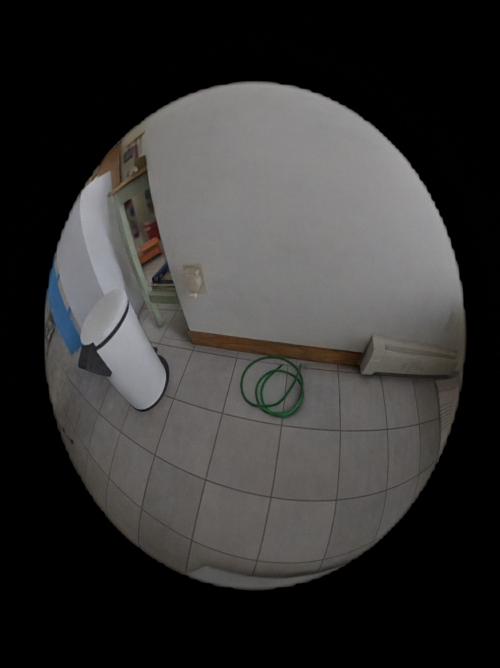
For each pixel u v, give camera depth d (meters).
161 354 0.927
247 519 0.462
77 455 0.465
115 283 0.875
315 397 0.733
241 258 0.592
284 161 0.363
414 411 0.590
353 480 0.497
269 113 0.264
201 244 0.582
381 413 0.636
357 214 0.403
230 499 0.511
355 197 0.372
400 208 0.325
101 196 0.558
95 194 0.482
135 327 0.587
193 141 0.340
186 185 0.443
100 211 0.600
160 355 0.912
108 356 0.478
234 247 0.570
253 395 0.763
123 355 0.529
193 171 0.411
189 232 0.556
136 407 0.703
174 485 0.532
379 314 0.595
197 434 0.667
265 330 0.790
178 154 0.368
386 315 0.587
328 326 0.699
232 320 0.793
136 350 0.589
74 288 0.654
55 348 1.063
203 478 0.560
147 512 0.432
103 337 0.439
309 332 0.742
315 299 0.633
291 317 0.713
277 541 0.398
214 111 0.264
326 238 0.482
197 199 0.474
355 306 0.606
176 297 0.862
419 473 0.376
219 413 0.722
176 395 0.777
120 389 0.593
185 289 0.730
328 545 0.346
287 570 0.296
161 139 0.317
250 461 0.598
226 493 0.525
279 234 0.512
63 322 0.727
